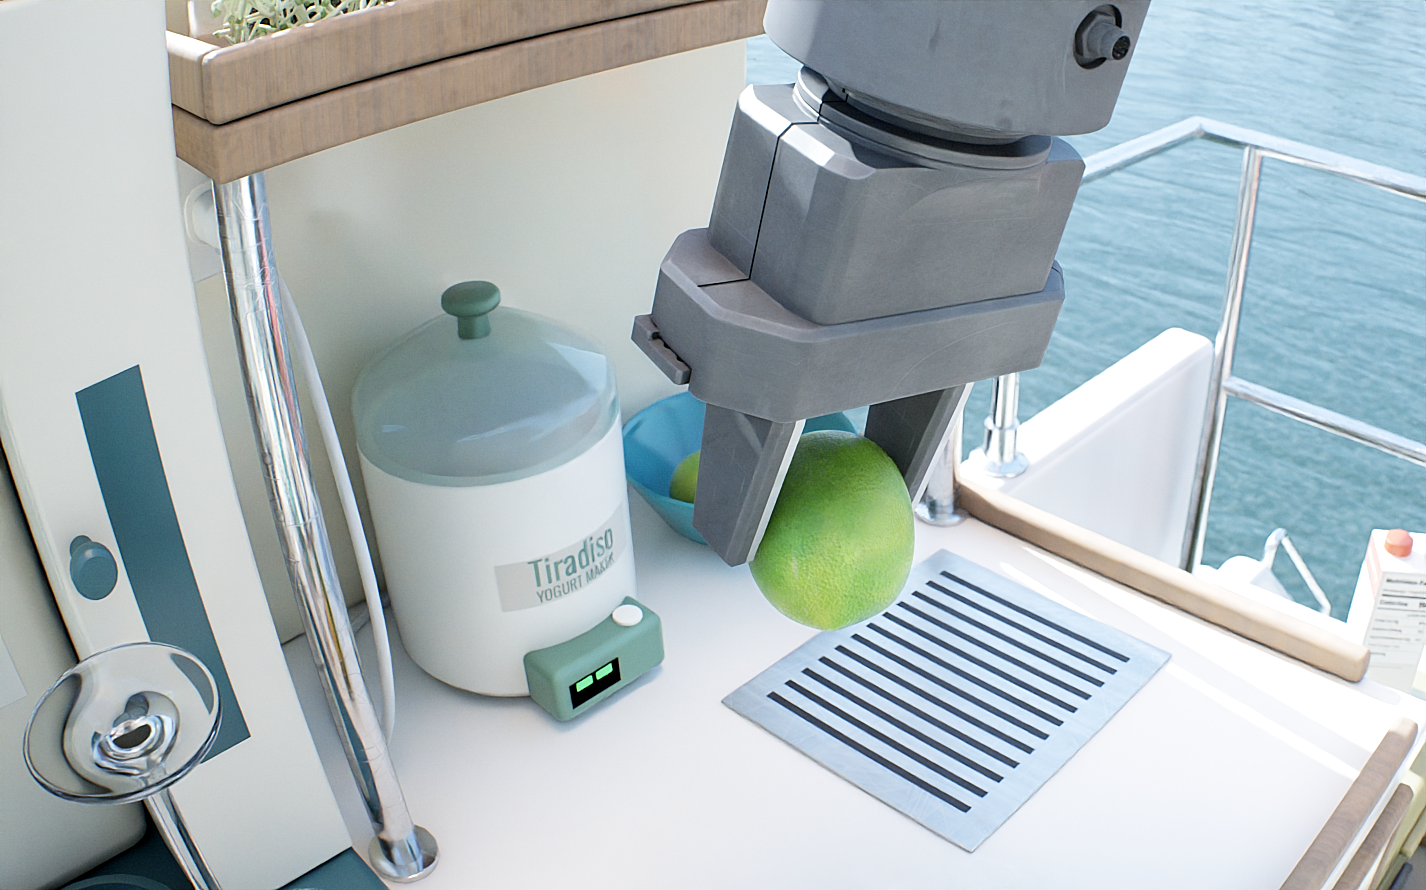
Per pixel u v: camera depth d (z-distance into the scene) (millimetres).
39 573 346
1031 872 492
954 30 259
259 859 391
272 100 318
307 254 524
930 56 262
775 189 289
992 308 329
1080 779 543
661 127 687
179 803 354
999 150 294
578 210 658
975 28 259
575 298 675
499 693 545
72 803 366
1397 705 591
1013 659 614
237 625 367
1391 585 1173
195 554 347
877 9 260
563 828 490
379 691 550
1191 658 623
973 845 502
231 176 314
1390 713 585
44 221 271
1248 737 570
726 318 284
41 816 356
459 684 544
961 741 559
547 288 656
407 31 351
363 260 553
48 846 360
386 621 599
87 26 265
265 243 336
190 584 346
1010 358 346
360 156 533
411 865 451
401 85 356
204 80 300
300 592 386
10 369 272
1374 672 1220
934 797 526
